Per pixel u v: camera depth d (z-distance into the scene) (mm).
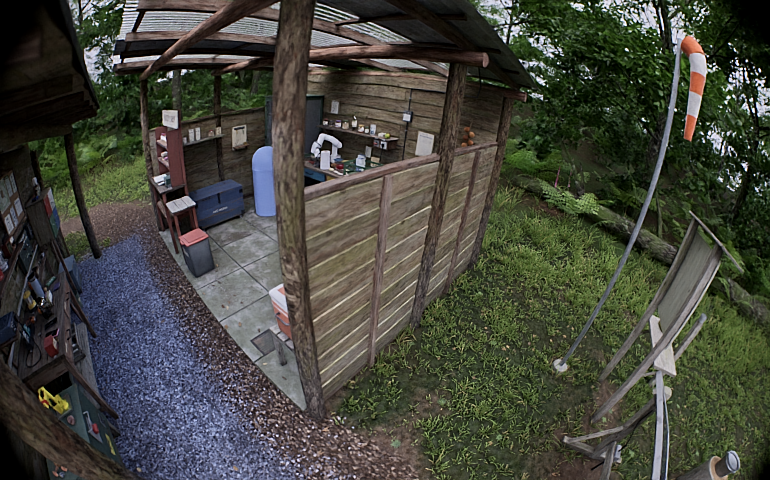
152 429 1357
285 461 1503
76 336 1372
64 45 263
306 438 1693
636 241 4497
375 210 1575
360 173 1413
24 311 901
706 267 1008
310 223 1226
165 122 2936
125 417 1330
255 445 1552
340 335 1789
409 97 3304
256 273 3177
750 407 1257
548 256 4186
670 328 1251
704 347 2366
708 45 3906
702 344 2421
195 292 2736
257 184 4113
